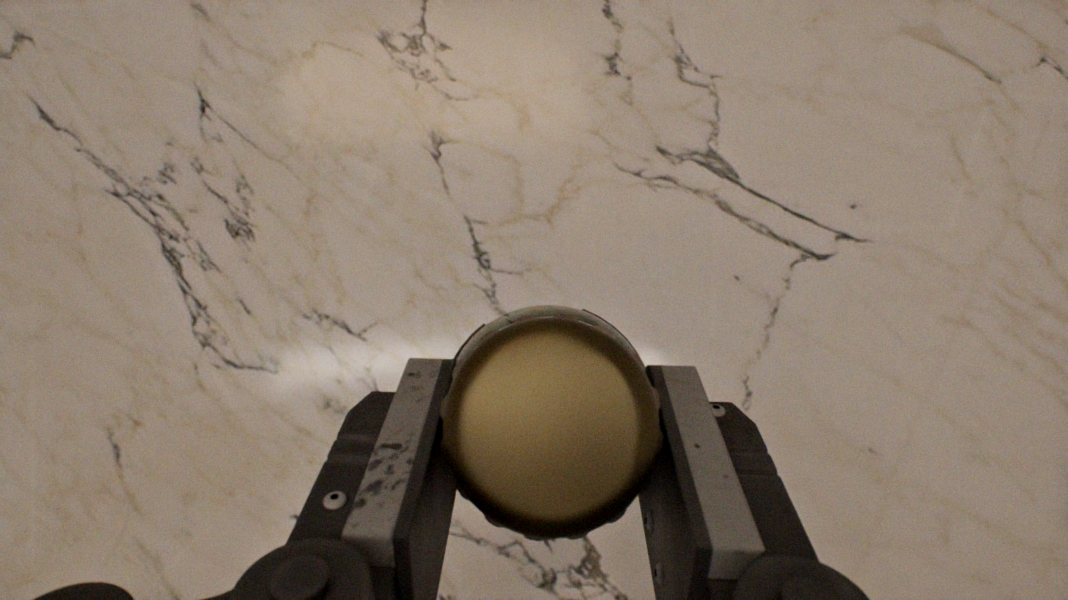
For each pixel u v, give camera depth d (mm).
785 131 318
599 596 287
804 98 321
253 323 311
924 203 311
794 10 328
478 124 323
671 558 75
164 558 295
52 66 334
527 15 331
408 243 315
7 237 321
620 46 327
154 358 309
